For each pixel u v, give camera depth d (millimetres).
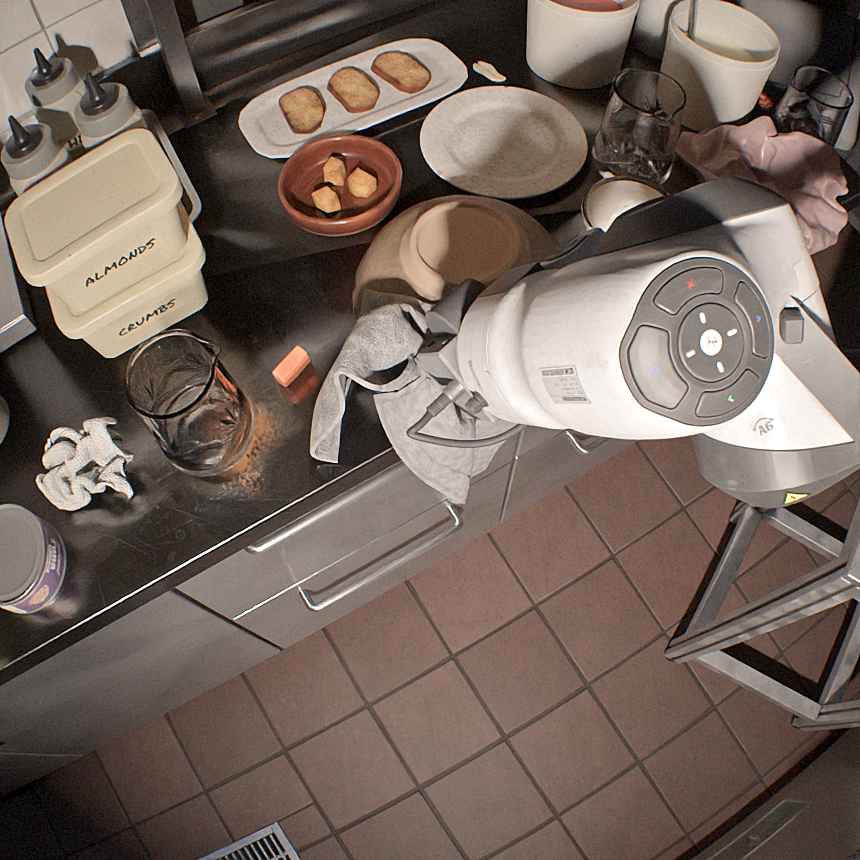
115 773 1365
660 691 1457
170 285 654
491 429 758
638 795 1369
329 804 1363
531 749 1413
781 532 1594
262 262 761
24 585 577
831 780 1145
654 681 1466
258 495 659
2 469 666
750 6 1143
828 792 1102
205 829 1329
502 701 1453
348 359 569
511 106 843
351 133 821
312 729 1425
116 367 712
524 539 1589
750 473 363
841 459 347
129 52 775
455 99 840
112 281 619
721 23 808
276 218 785
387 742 1418
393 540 1109
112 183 580
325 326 729
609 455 1466
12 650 593
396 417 641
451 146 815
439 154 802
